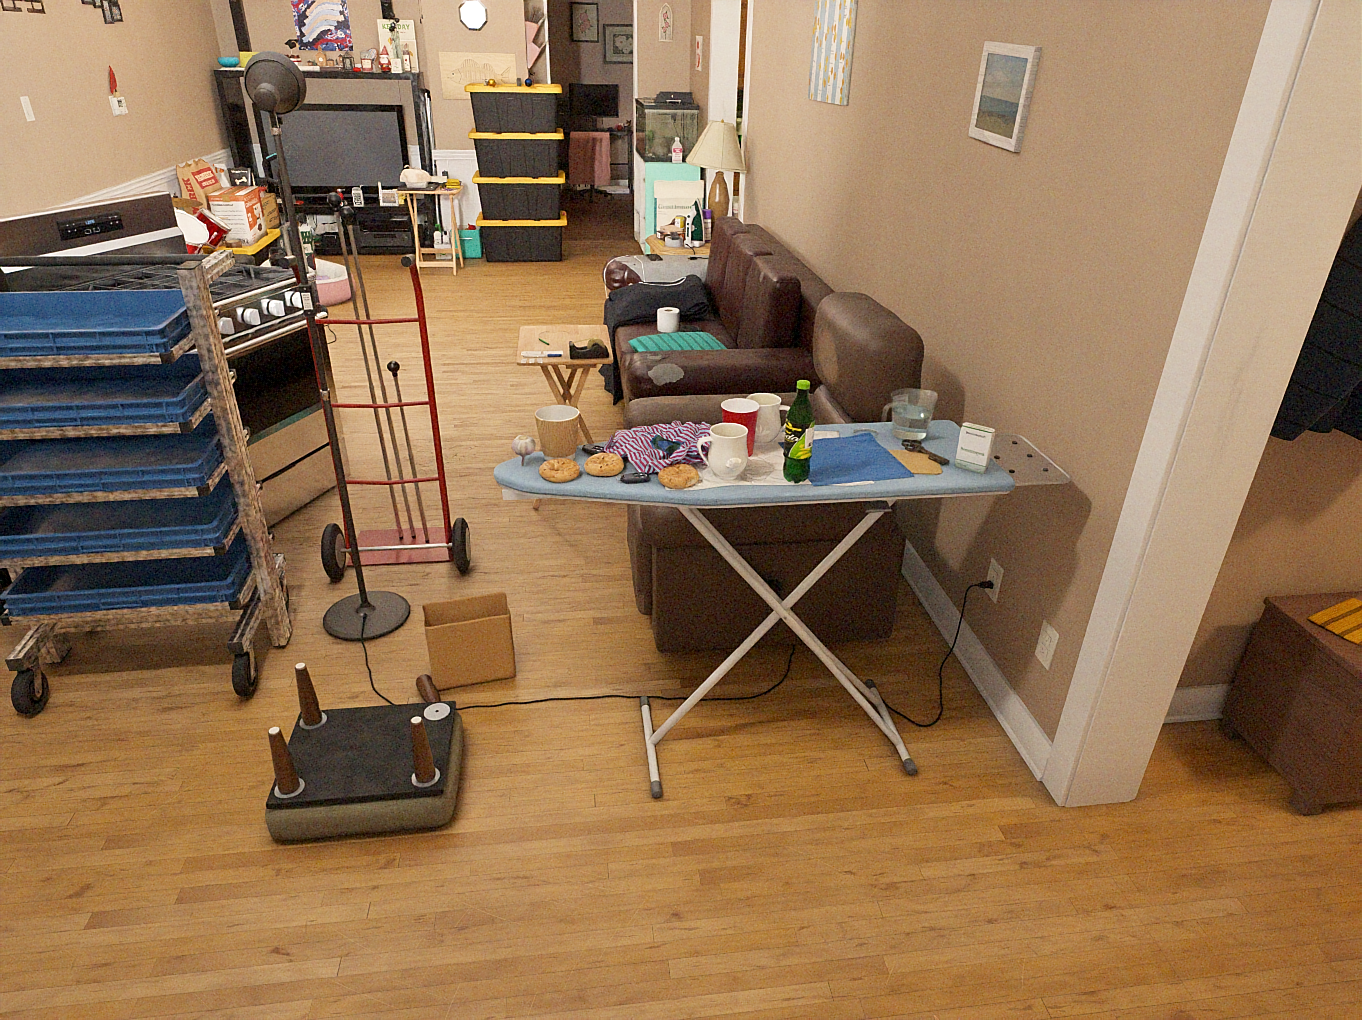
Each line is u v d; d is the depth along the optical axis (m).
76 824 2.166
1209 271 1.661
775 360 3.506
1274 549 2.346
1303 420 2.001
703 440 1.897
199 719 2.505
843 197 3.838
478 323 6.032
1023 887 2.059
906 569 3.252
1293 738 2.282
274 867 2.066
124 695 2.589
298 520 3.541
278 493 3.475
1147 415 1.886
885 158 3.325
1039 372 2.309
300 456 3.557
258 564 2.650
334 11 7.349
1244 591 2.404
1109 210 1.983
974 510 2.721
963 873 2.091
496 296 6.672
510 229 7.549
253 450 3.311
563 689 2.653
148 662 2.726
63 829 2.152
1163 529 1.883
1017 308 2.406
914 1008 1.795
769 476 1.961
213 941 1.895
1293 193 1.559
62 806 2.215
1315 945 1.941
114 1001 1.774
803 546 2.564
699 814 2.234
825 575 2.621
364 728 2.296
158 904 1.972
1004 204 2.451
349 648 2.809
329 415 2.601
